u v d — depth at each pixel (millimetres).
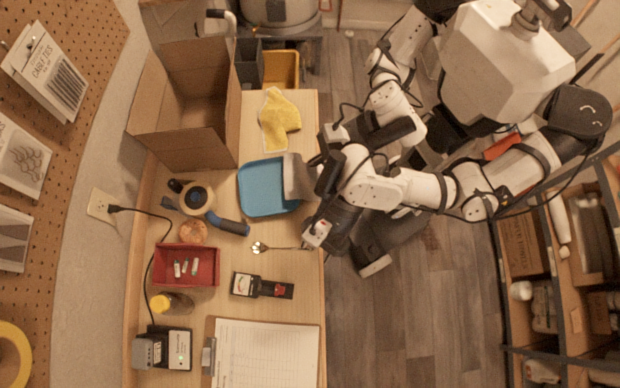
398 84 559
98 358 508
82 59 466
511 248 1506
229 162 815
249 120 925
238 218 807
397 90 516
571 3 1201
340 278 1617
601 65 1099
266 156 880
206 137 663
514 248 1478
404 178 513
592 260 1051
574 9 1192
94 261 551
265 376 654
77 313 471
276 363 668
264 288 737
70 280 465
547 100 448
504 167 504
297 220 811
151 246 766
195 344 677
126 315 637
